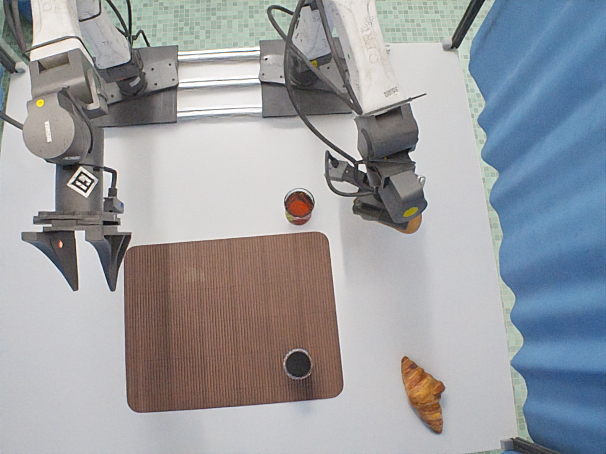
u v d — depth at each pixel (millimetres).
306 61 645
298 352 850
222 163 1024
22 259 961
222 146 1034
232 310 944
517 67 877
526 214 887
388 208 699
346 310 951
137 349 920
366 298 958
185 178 1014
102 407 892
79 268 960
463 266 978
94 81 554
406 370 894
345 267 973
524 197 886
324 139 688
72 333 926
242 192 1008
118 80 931
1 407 885
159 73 1036
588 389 705
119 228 983
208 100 1061
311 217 998
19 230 977
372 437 890
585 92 693
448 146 1045
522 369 891
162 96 1033
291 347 928
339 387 911
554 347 812
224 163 1024
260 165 1024
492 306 958
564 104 745
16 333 923
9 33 2111
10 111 1047
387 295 960
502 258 966
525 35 857
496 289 967
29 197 996
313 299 953
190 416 893
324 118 1055
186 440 881
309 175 1021
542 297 846
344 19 612
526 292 912
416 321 948
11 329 924
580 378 711
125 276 956
